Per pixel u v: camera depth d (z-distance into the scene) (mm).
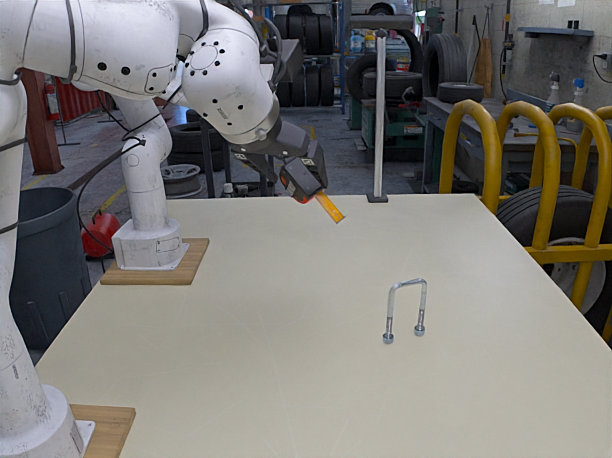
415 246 1099
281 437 590
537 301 860
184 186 4158
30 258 1934
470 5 4099
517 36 3193
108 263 3001
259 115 481
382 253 1070
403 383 677
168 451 567
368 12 14823
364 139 5195
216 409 638
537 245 1563
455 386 664
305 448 572
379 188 1372
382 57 1213
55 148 5105
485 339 763
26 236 1887
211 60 425
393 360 727
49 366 717
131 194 947
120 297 918
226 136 506
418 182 4331
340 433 594
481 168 4136
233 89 433
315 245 1118
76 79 394
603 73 2198
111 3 380
